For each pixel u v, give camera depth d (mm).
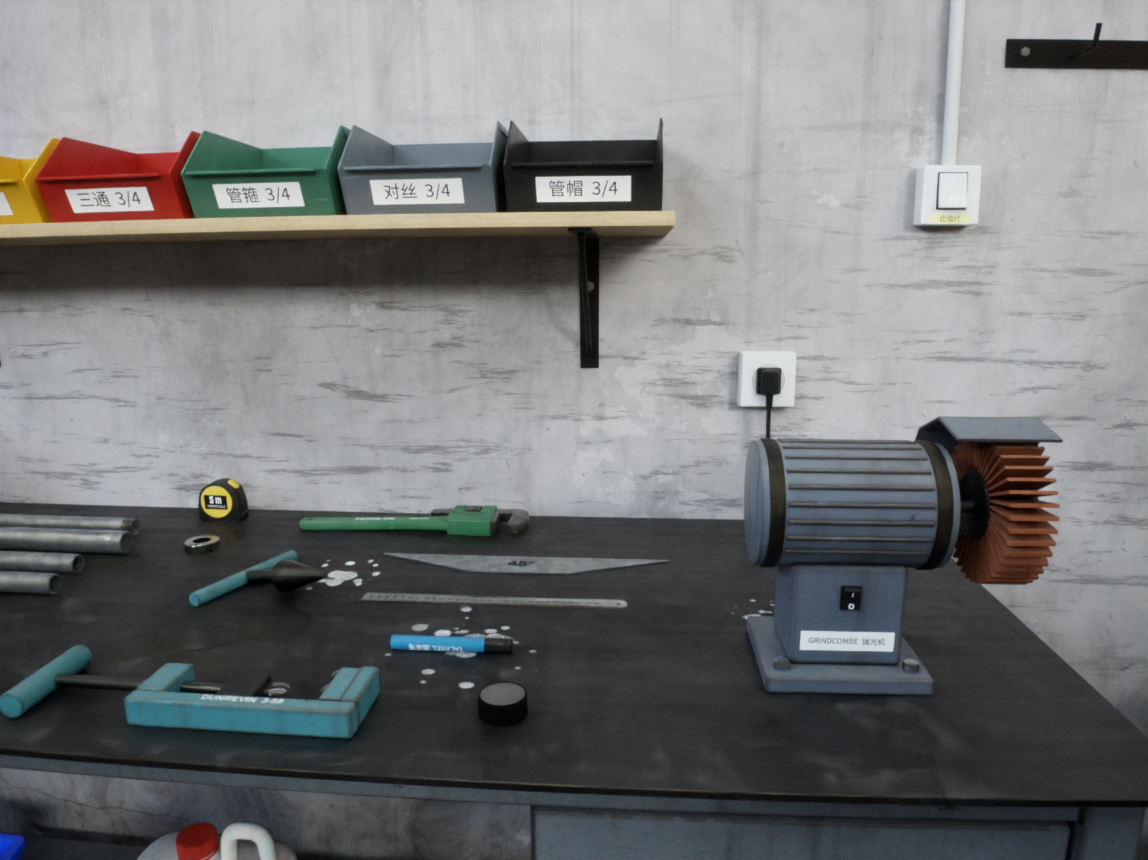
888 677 737
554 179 986
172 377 1331
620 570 1062
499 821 1447
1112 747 646
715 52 1166
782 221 1205
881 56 1148
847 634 752
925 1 1128
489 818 1447
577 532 1219
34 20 1233
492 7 1178
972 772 619
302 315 1292
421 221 991
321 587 1005
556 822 658
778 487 720
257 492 1359
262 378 1318
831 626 753
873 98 1160
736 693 747
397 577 1039
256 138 1243
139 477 1371
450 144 1209
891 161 1175
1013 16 1122
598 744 667
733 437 1275
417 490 1335
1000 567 715
